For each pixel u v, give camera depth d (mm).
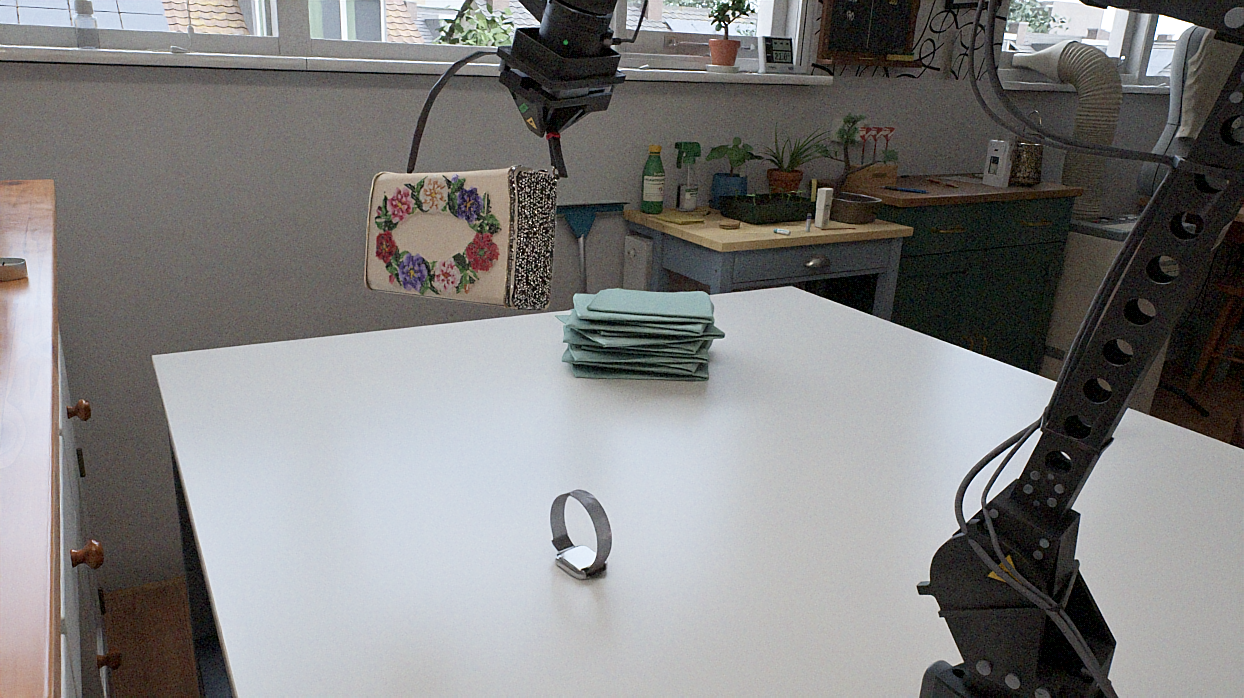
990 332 2758
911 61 2676
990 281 2672
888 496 1052
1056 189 2684
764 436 1202
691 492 1039
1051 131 549
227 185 1886
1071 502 591
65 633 751
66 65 1688
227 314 1961
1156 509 1052
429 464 1078
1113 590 883
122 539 1991
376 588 830
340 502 980
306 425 1170
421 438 1147
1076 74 2920
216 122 1841
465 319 2248
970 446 1201
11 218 1138
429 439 1145
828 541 947
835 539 952
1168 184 535
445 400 1273
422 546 902
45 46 1673
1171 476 1140
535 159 2216
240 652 737
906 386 1413
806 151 2637
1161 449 1221
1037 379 1473
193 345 1945
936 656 772
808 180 2673
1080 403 560
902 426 1256
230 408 1212
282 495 990
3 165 1685
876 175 2553
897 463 1140
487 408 1251
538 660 743
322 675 714
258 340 2011
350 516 953
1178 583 901
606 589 845
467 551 897
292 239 1983
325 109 1938
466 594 827
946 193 2497
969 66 555
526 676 723
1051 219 2730
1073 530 597
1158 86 3286
